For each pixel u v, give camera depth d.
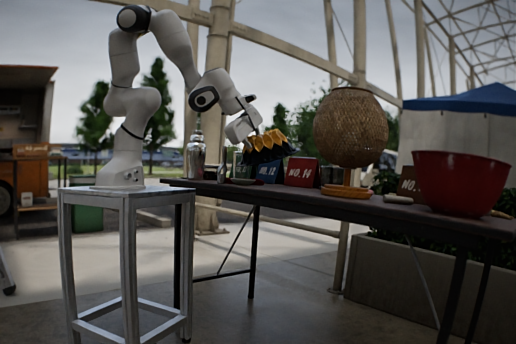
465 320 1.556
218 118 3.768
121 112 1.181
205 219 3.968
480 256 1.566
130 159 1.191
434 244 1.757
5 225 3.788
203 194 1.406
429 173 0.748
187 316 1.443
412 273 1.788
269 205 1.128
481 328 1.485
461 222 0.664
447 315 0.730
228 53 3.741
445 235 0.707
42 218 4.456
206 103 1.128
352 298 2.110
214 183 1.340
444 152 0.690
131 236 1.069
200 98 1.118
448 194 0.724
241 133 1.187
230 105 1.152
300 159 1.527
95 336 1.212
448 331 0.729
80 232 3.591
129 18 0.923
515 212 1.368
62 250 1.216
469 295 1.537
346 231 2.179
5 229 3.538
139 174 1.226
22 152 2.990
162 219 4.217
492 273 1.435
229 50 3.735
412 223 0.768
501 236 0.594
